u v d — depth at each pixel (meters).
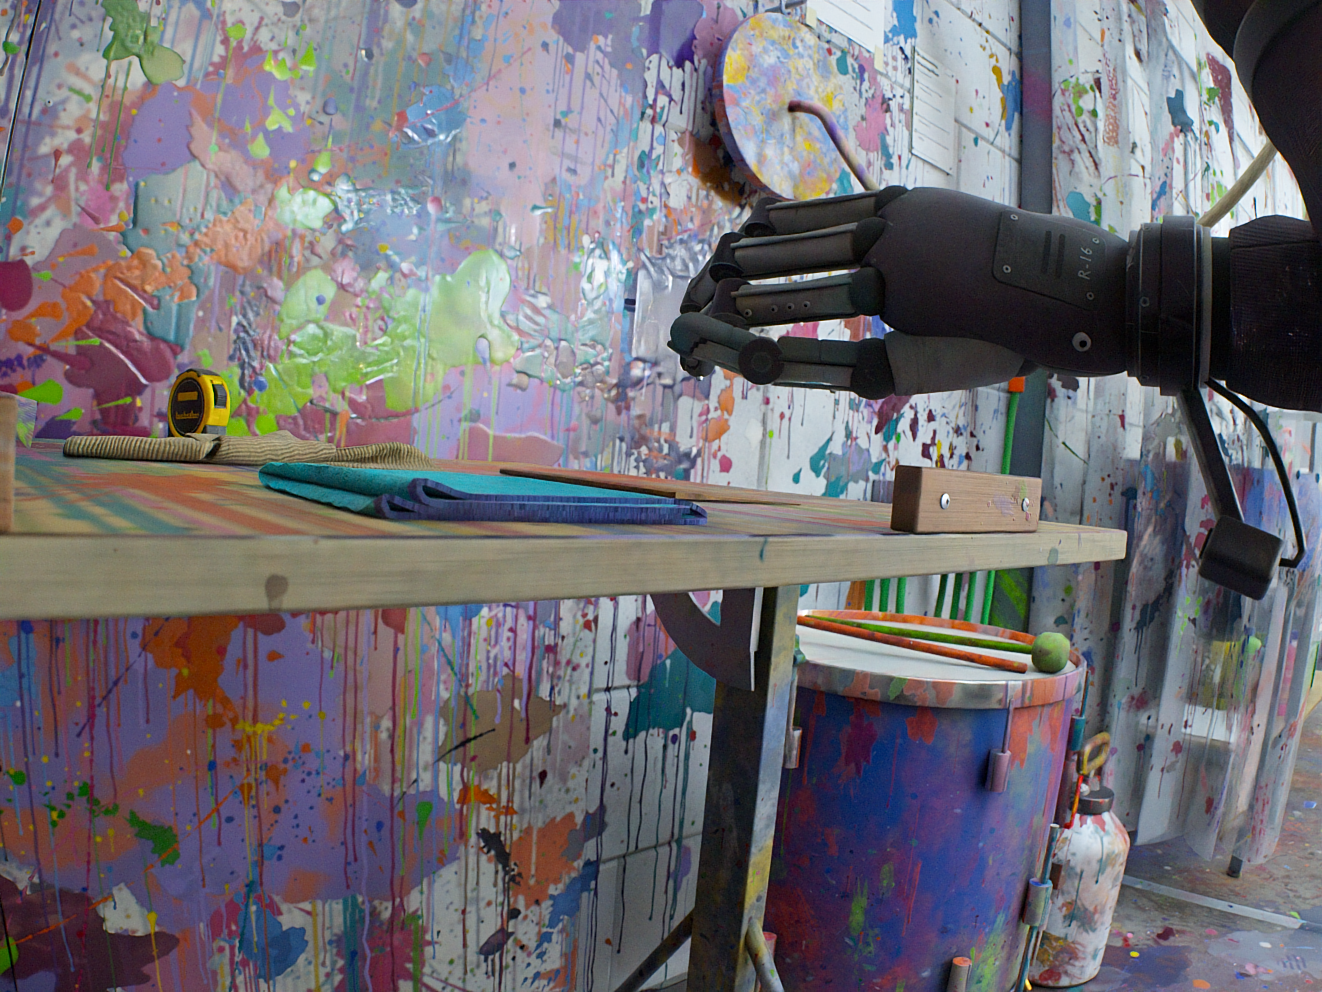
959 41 1.722
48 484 0.280
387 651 1.015
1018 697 0.915
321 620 0.958
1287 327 0.270
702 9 1.246
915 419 1.695
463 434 1.057
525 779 1.160
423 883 1.067
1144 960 1.469
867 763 0.930
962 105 1.740
